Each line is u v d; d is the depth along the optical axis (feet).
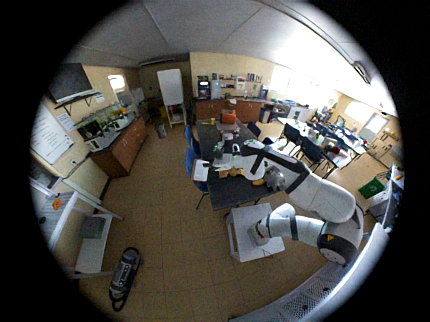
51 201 1.437
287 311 1.216
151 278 2.469
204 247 3.542
